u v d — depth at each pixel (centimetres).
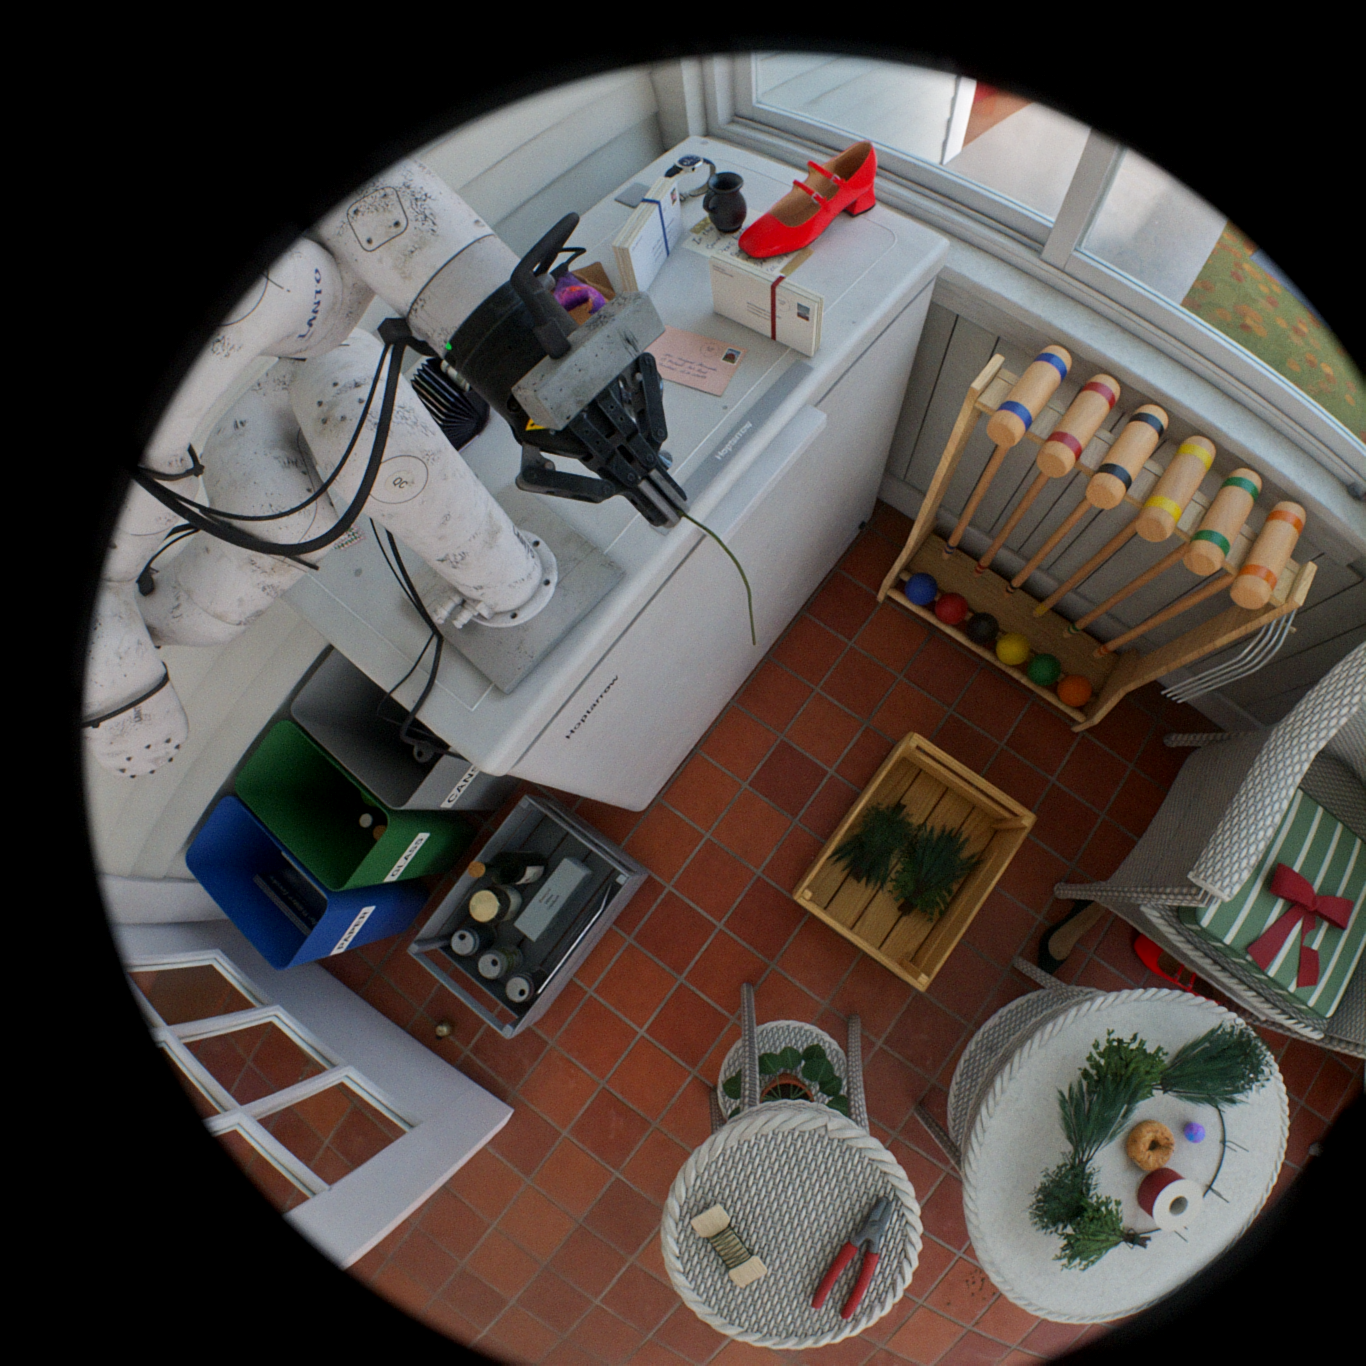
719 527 75.2
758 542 98.7
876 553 164.5
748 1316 66.2
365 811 146.5
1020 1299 87.3
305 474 43.6
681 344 78.8
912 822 147.4
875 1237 67.2
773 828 149.8
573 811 151.1
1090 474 92.4
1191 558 86.1
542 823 149.6
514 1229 130.4
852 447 109.5
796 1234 68.5
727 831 149.7
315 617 71.3
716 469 74.5
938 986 142.0
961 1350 123.0
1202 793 114.2
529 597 68.6
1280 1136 91.7
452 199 28.0
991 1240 90.1
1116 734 154.0
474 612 66.5
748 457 75.6
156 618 41.1
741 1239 68.4
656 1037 140.1
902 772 151.6
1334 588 98.1
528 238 96.4
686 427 76.1
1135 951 141.9
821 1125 71.0
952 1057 138.6
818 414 78.5
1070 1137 89.0
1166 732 154.0
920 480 152.3
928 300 93.0
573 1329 124.9
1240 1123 92.8
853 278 81.3
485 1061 138.8
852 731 154.6
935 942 135.6
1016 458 125.7
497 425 76.6
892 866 145.1
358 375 40.6
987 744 153.7
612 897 145.9
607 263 82.4
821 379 78.5
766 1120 71.6
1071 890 136.0
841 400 90.0
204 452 41.6
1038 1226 90.4
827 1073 109.2
